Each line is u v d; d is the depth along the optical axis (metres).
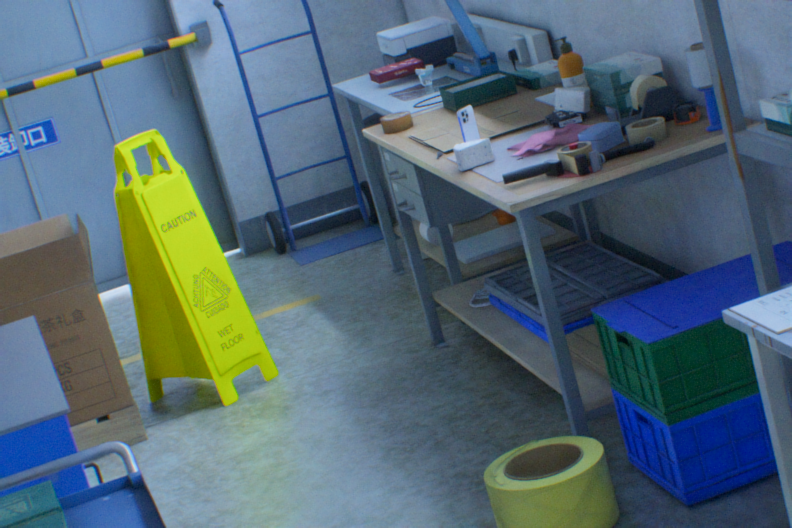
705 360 4.820
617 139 5.372
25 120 8.355
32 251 6.241
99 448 3.588
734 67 5.314
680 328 4.792
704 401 4.834
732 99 4.484
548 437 5.599
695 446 4.857
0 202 8.388
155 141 6.629
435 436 5.840
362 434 6.019
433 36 7.329
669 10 5.633
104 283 8.586
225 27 8.406
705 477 4.881
